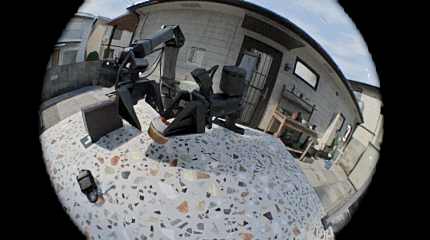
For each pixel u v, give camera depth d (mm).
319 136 2080
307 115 1952
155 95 257
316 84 1632
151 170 213
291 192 231
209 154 344
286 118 1537
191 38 1721
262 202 199
